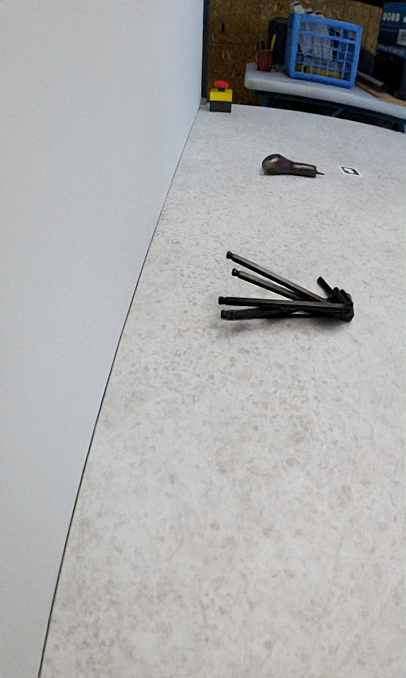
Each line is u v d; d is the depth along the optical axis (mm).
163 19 384
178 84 566
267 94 1391
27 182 146
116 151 274
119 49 244
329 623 177
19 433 153
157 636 172
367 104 1321
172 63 486
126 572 197
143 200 391
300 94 1348
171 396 292
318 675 157
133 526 218
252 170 642
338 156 754
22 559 148
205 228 480
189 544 212
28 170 145
